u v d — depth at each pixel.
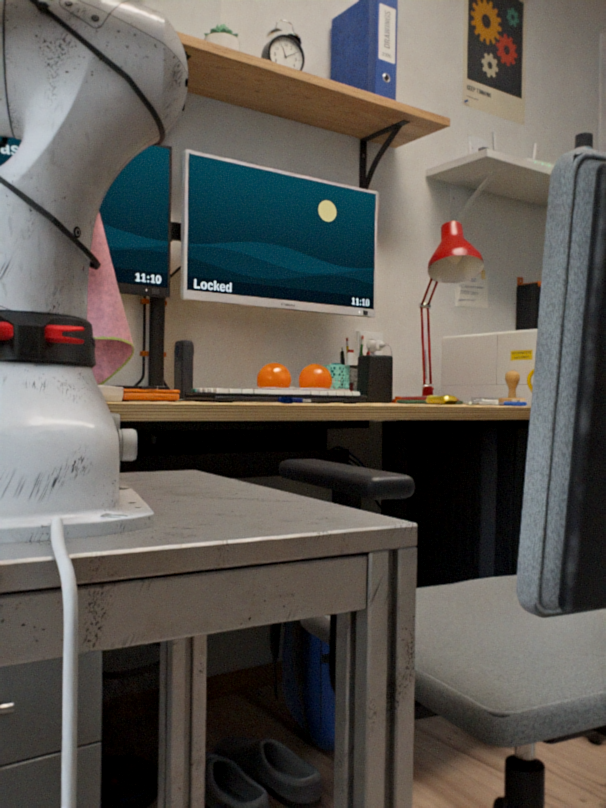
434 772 1.490
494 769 1.506
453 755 1.563
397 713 0.498
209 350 1.822
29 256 0.510
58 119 0.512
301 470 0.892
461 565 1.662
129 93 0.533
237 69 1.645
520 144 2.457
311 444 1.964
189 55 1.579
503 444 1.566
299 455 1.824
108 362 1.102
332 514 0.536
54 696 0.968
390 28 1.858
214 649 1.846
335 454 1.887
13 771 0.941
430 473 1.745
